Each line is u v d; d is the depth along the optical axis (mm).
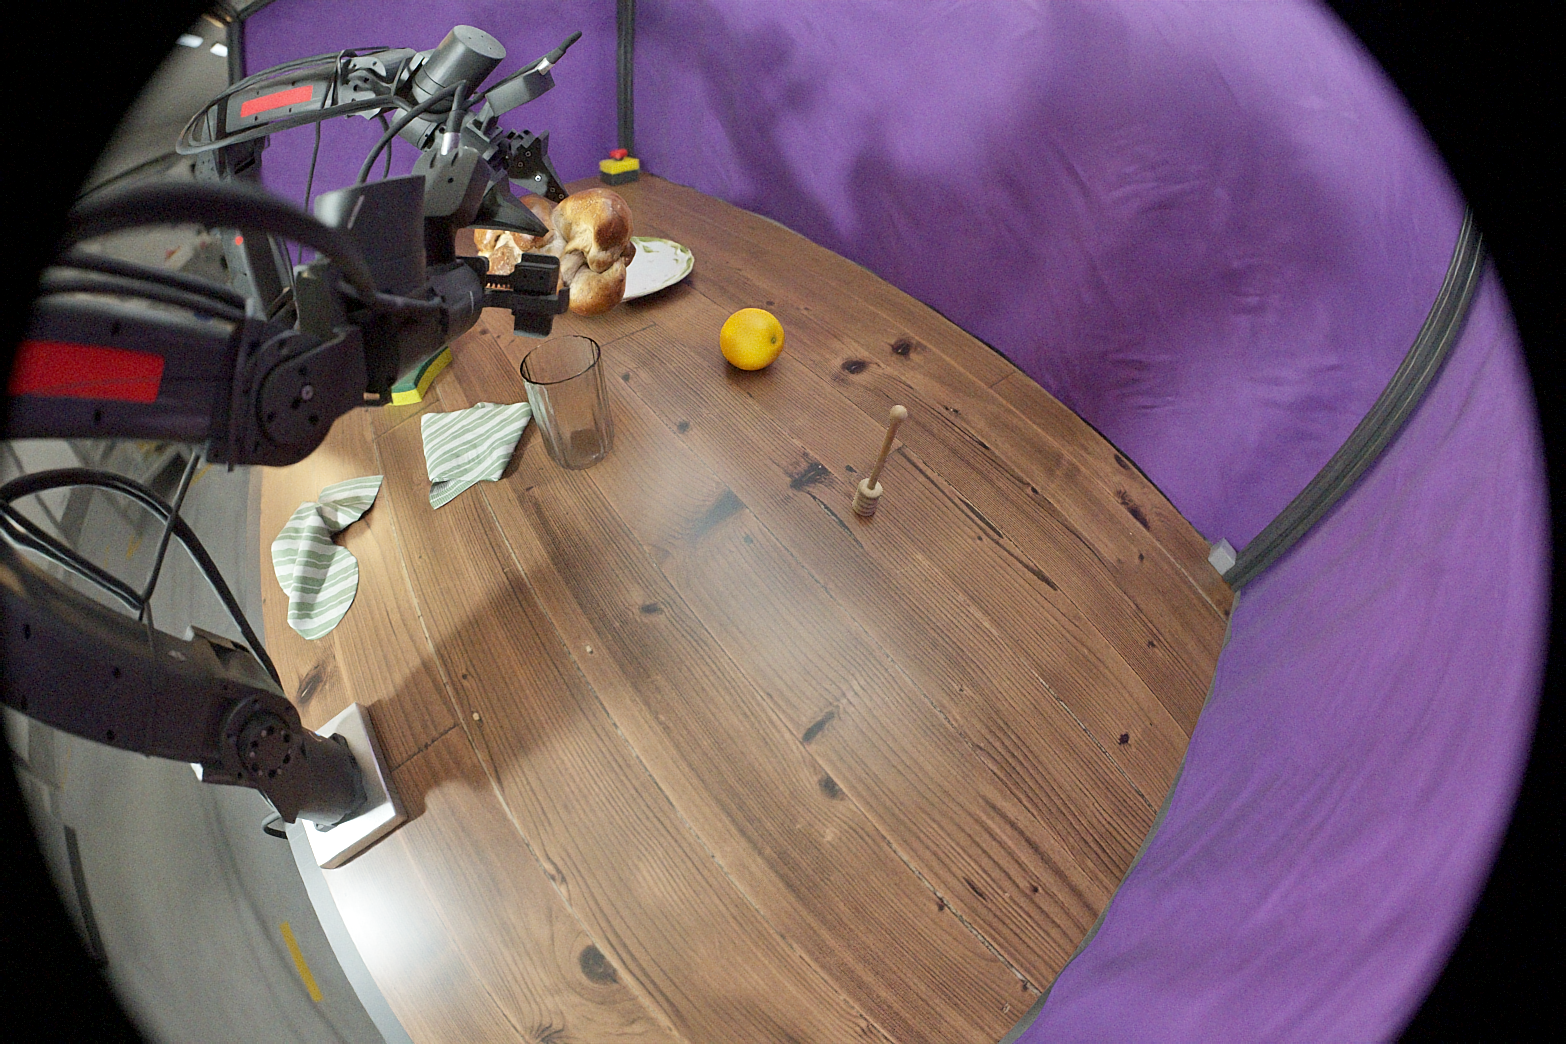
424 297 189
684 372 490
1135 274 375
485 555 355
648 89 744
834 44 433
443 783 261
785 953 234
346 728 250
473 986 191
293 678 272
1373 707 117
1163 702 337
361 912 196
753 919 244
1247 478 375
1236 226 246
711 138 728
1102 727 323
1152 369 425
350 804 216
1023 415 516
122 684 58
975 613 369
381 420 428
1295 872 109
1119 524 443
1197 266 312
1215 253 285
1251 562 386
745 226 736
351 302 159
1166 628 379
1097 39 215
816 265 664
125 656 62
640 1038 193
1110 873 260
